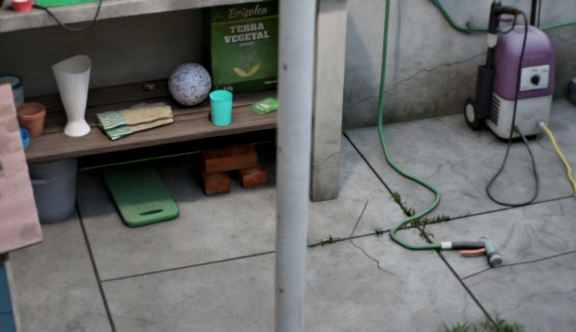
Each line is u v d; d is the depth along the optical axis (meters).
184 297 3.151
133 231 3.461
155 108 3.441
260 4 3.472
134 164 3.798
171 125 3.410
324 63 3.373
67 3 2.978
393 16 3.931
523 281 3.242
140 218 3.481
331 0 3.266
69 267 3.271
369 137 4.067
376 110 4.121
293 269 1.553
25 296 3.130
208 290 3.185
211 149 3.730
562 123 4.208
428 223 3.540
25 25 2.934
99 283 3.211
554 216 3.579
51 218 3.478
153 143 3.331
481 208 3.621
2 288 2.171
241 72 3.572
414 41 4.017
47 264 3.282
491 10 3.781
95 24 3.557
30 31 3.490
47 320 3.031
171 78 3.472
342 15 3.306
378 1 3.877
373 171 3.848
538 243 3.430
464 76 4.179
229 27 3.470
